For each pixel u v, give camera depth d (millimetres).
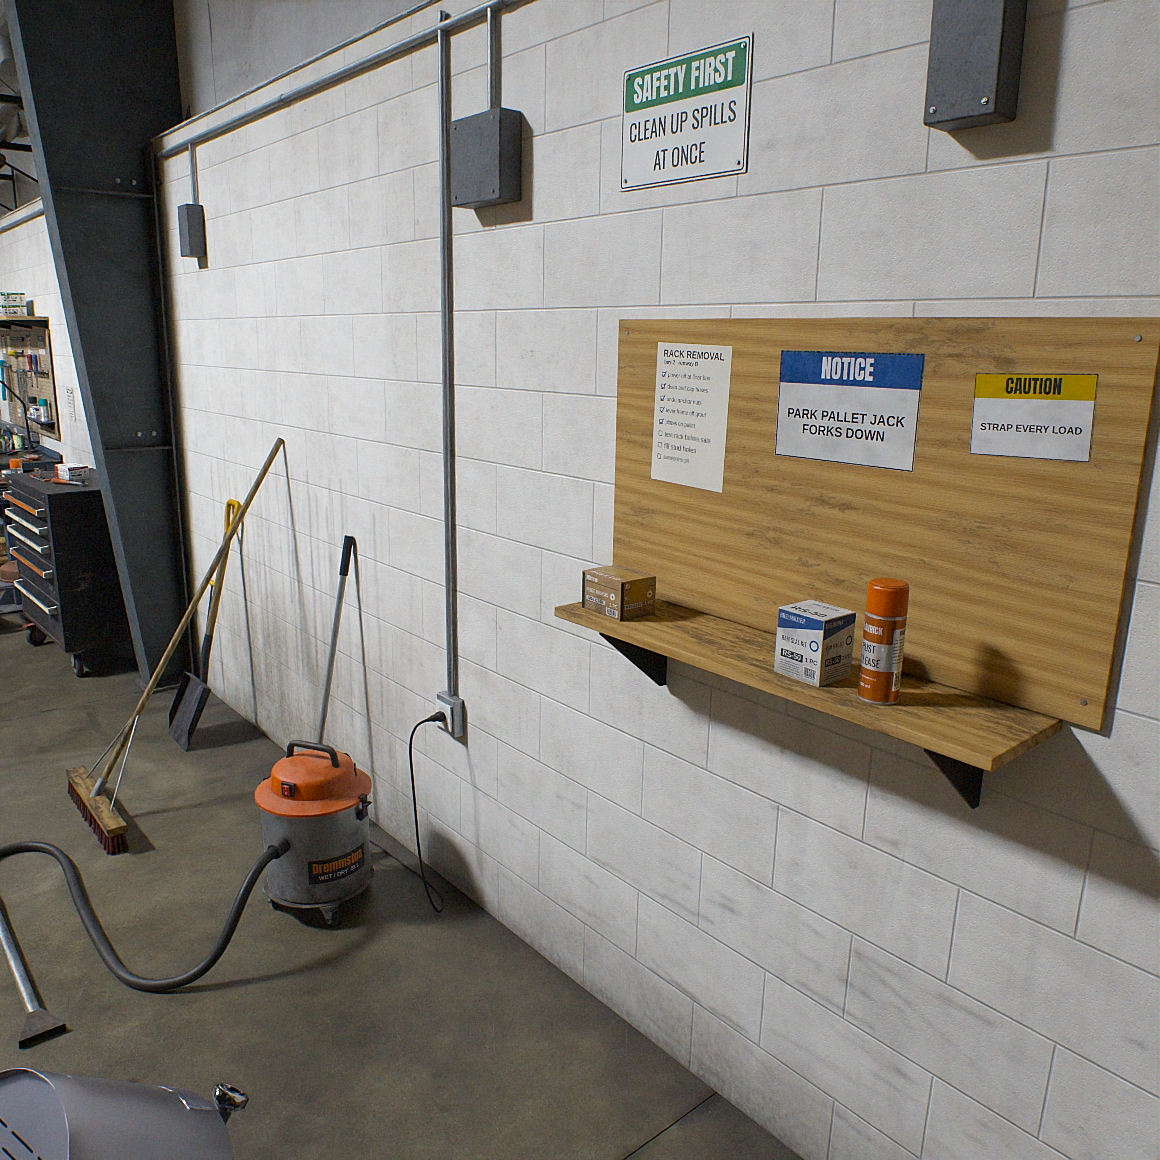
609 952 2493
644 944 2376
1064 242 1383
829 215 1680
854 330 1659
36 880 3057
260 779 3810
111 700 4603
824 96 1652
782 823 1968
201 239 3963
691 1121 2154
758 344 1824
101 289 4297
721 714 2059
